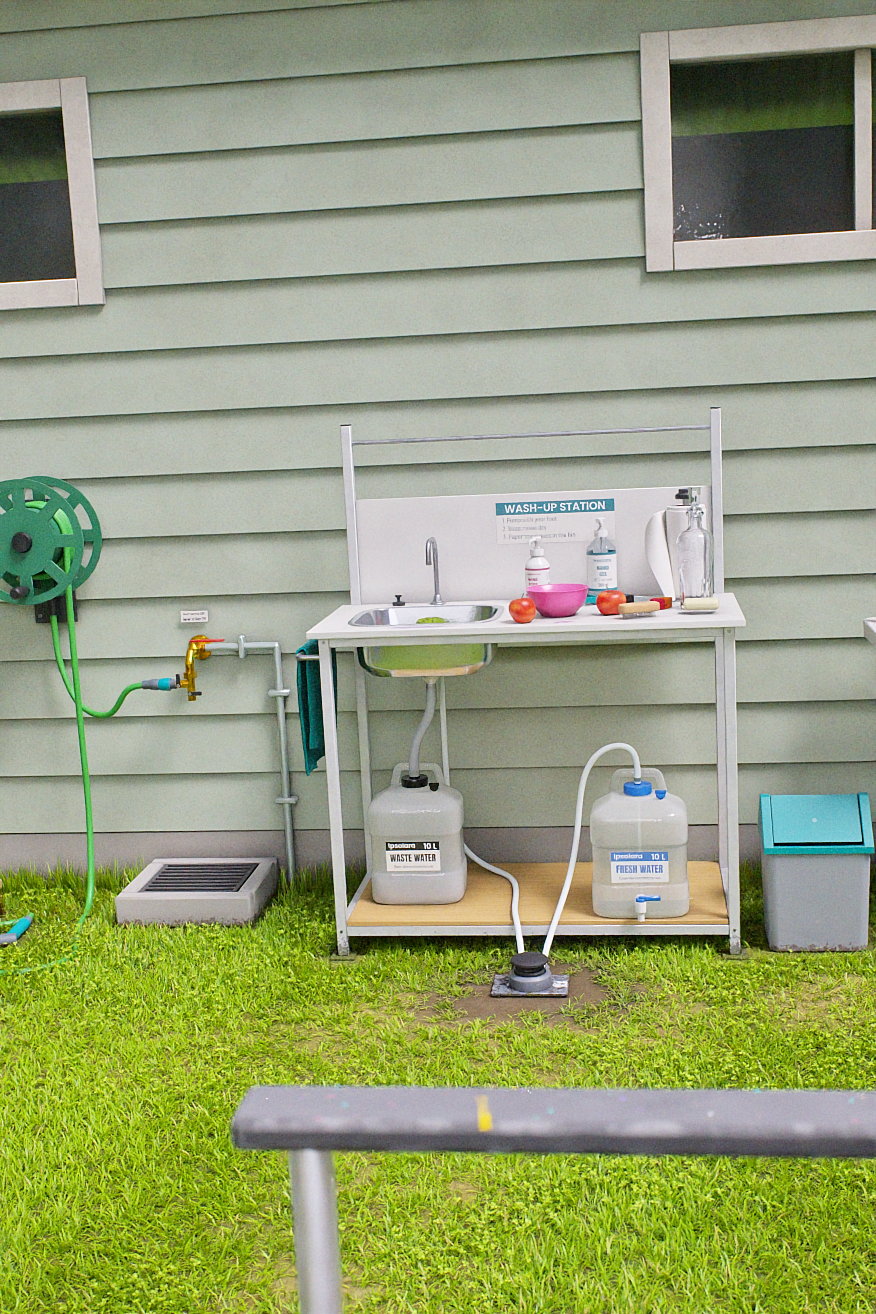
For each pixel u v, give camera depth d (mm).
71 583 4168
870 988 3376
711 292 3888
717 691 3925
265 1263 2417
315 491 4102
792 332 3885
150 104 3983
